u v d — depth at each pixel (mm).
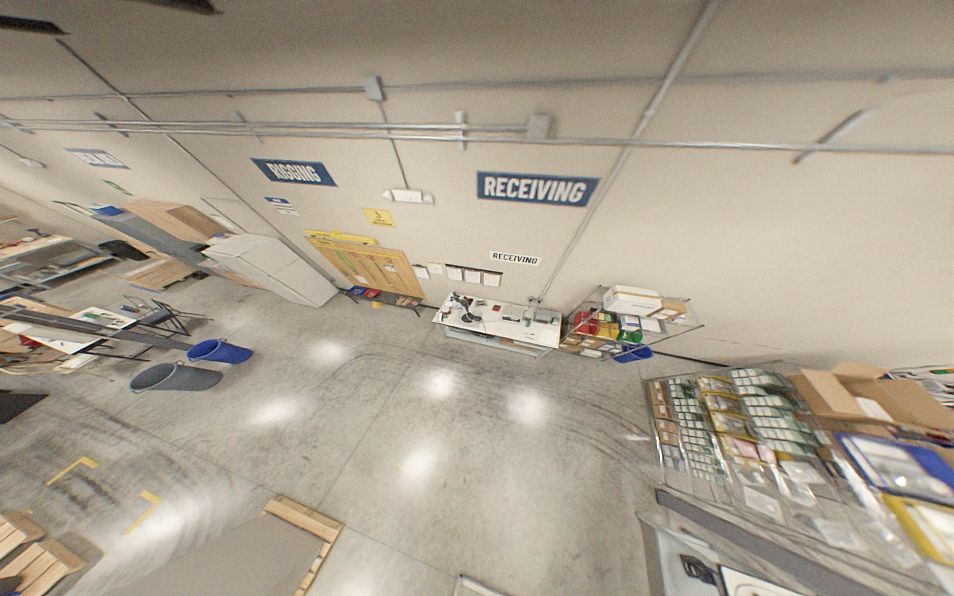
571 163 1245
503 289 2725
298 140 1572
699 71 840
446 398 2813
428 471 2269
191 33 1157
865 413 1167
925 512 952
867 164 946
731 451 1688
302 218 2464
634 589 1713
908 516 972
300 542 1773
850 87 786
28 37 1406
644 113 973
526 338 2529
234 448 2444
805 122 886
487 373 3056
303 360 3250
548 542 1899
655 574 1765
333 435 2523
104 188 3081
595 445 2415
